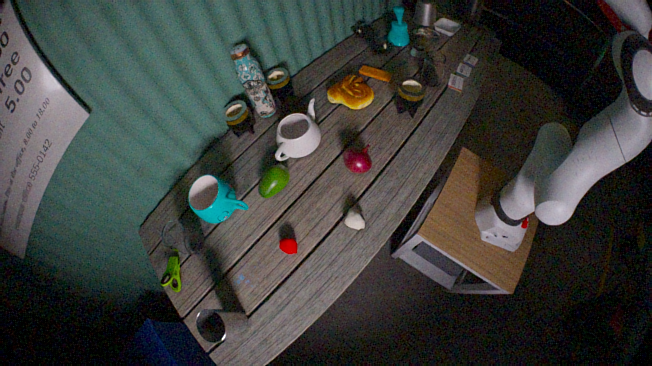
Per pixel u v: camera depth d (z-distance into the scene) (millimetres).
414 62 797
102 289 540
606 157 166
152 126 521
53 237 308
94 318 513
